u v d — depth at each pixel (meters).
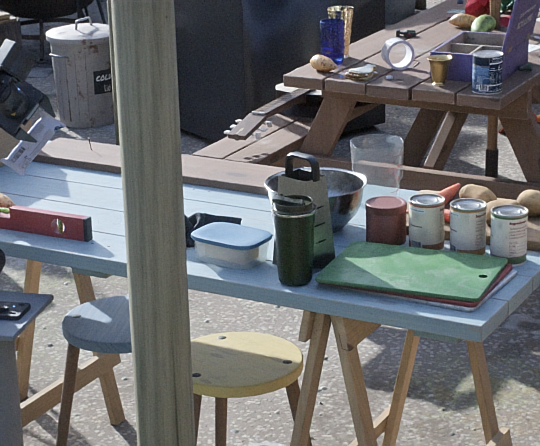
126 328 3.613
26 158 3.272
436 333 2.816
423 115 6.196
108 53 6.913
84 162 3.757
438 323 2.808
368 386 4.296
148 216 1.864
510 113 4.659
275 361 3.412
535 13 4.718
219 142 5.114
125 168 1.862
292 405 3.424
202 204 3.475
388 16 9.015
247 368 3.380
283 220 2.918
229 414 4.150
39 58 8.384
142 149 1.836
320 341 2.996
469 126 6.850
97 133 6.897
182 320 1.927
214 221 3.272
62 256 3.204
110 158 3.775
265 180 3.570
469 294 2.841
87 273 3.209
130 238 1.888
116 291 5.039
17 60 3.060
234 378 3.332
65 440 3.805
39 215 3.289
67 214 3.269
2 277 5.190
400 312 2.841
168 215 1.871
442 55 4.572
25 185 3.648
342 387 4.294
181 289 1.914
